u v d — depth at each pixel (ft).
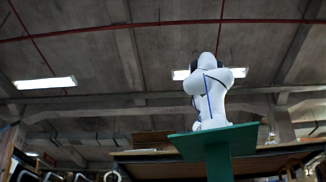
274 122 16.035
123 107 17.640
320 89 15.636
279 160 5.406
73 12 11.723
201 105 3.522
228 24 12.557
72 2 11.195
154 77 16.497
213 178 2.834
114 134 20.802
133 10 11.792
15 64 14.962
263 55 14.591
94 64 15.252
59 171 30.725
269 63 15.236
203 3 11.443
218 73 3.632
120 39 12.082
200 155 3.480
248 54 14.542
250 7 11.544
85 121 22.002
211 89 3.538
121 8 10.458
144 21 12.413
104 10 11.726
